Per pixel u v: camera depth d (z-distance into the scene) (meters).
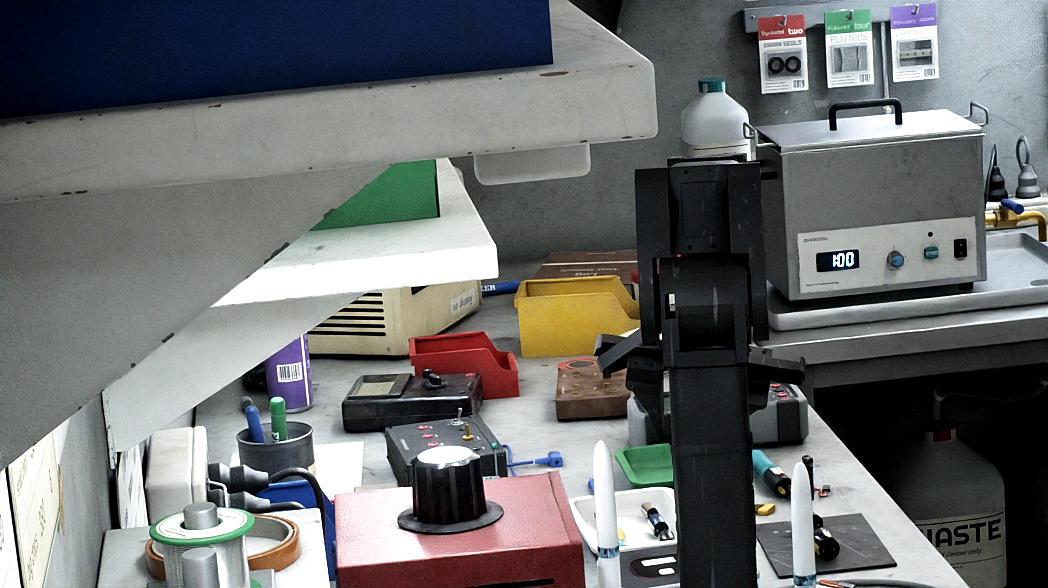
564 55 0.644
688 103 3.580
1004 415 3.749
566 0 0.772
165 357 1.537
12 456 0.724
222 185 0.714
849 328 3.056
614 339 1.980
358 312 3.069
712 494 1.622
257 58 0.619
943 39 3.607
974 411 3.741
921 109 3.626
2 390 0.719
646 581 2.108
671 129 3.585
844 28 3.541
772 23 3.526
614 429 2.704
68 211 0.710
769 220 3.218
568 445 2.658
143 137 0.610
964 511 3.366
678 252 1.646
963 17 3.604
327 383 2.991
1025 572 3.654
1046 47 3.630
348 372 3.035
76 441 1.320
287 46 0.619
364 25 0.621
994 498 3.373
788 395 2.613
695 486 1.622
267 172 0.616
